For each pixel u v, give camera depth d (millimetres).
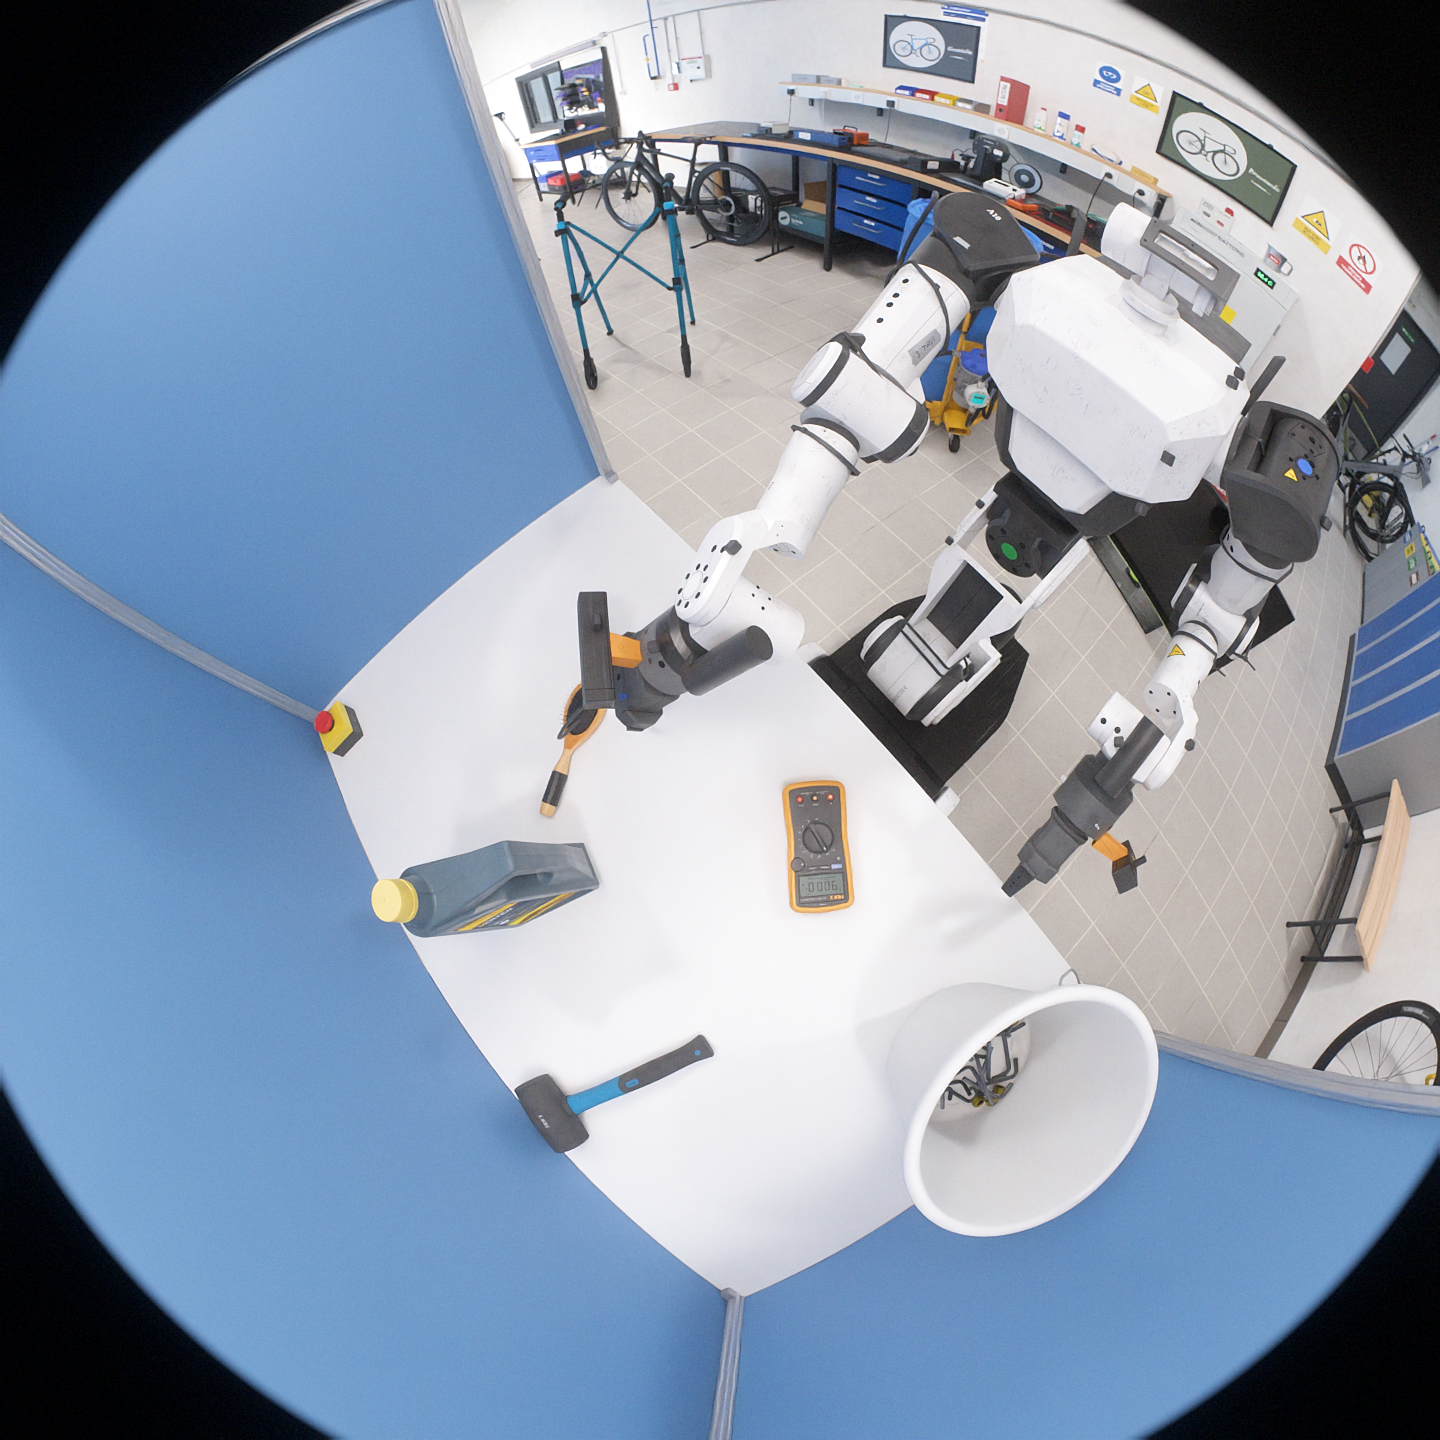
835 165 1570
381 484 599
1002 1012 384
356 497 580
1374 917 703
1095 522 483
